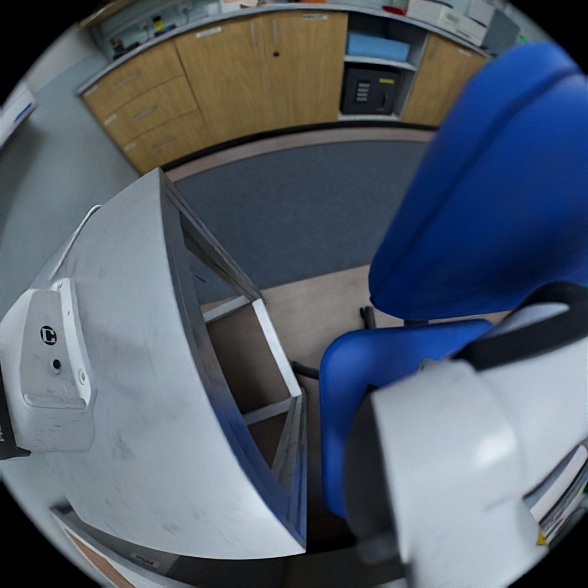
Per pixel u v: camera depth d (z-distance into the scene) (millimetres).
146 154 885
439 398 63
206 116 827
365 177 1066
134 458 116
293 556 484
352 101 972
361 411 86
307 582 297
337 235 973
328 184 1051
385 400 79
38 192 271
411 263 102
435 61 568
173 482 113
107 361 139
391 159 1111
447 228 70
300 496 180
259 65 619
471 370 65
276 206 1017
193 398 134
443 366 82
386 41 537
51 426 68
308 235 974
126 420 126
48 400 73
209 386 148
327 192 1037
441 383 69
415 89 812
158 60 389
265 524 105
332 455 316
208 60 508
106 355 140
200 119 831
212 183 1072
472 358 69
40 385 72
